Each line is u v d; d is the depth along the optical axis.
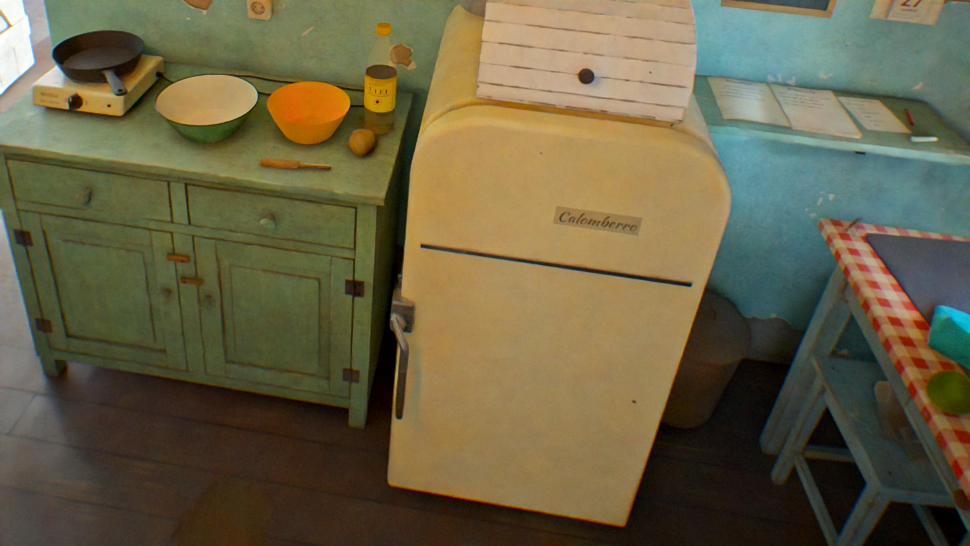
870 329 1.543
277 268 1.728
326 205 1.610
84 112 1.774
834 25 1.733
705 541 1.737
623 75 1.207
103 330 1.906
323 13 1.905
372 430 1.939
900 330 1.404
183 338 1.873
